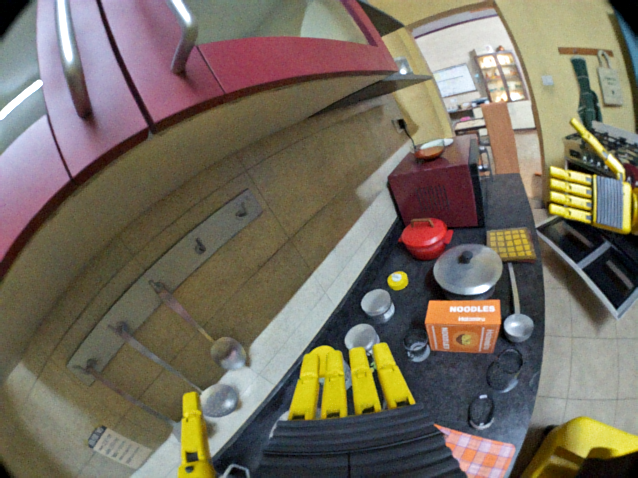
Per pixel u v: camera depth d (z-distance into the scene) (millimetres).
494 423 242
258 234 487
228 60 113
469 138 762
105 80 58
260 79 133
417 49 1307
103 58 50
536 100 911
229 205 420
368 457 54
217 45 104
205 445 77
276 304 523
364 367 147
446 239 658
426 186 730
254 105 178
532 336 321
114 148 76
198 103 106
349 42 212
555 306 843
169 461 281
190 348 374
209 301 409
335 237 661
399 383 117
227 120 176
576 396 387
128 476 184
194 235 372
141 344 280
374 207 808
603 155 106
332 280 657
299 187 563
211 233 396
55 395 135
